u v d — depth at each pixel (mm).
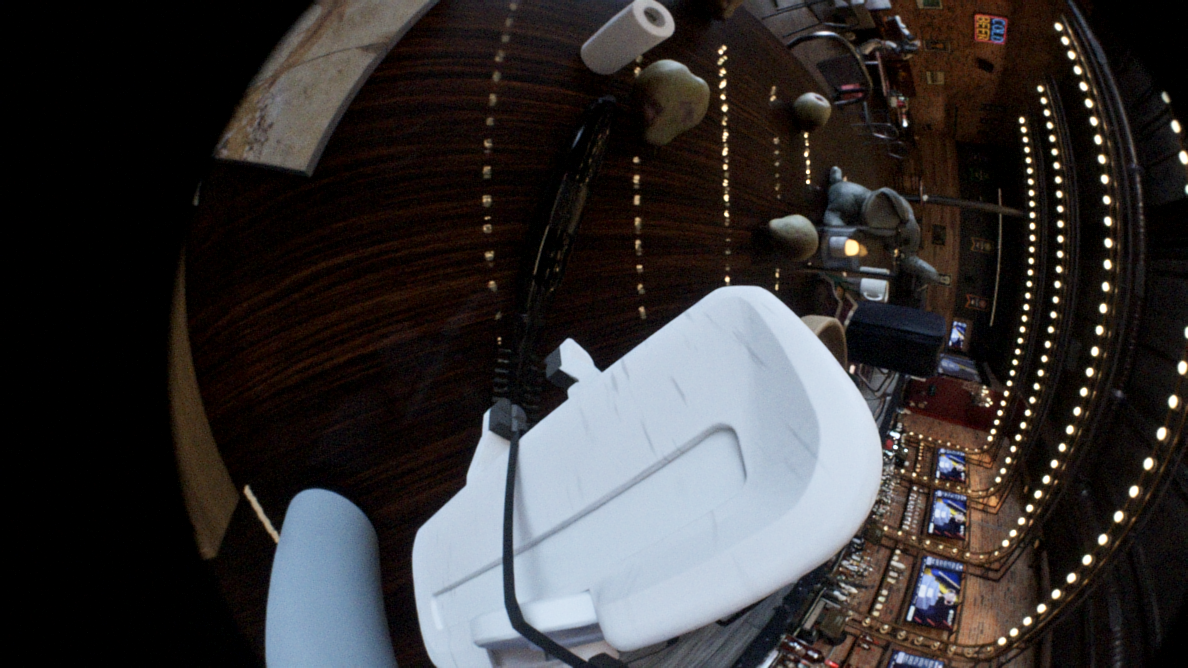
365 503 114
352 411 109
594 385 86
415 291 136
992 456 5507
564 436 80
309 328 77
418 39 55
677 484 62
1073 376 3526
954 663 1864
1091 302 2801
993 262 8111
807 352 58
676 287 321
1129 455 1228
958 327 9791
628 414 74
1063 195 2054
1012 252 7385
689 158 287
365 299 108
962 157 7404
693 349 77
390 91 65
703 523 52
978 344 8936
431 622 60
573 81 166
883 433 2199
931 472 5801
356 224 89
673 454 65
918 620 2563
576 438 78
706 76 265
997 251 7846
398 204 109
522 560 65
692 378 72
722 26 249
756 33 300
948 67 3440
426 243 134
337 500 84
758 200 402
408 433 145
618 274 262
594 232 232
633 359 85
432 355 155
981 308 8998
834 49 2657
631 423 73
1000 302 8348
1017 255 7263
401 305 130
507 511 63
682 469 63
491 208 162
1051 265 4733
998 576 2843
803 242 401
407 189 110
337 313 93
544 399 232
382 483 128
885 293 939
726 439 63
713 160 315
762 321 69
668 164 269
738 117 326
